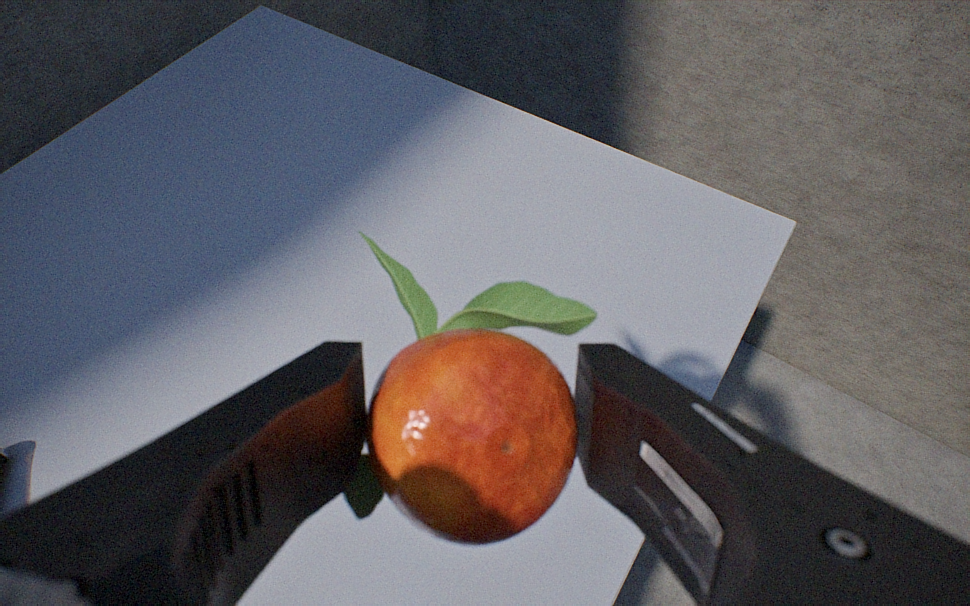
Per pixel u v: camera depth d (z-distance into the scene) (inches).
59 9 23.64
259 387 3.84
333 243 19.80
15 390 17.08
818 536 2.51
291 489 3.72
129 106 24.53
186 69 25.88
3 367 17.54
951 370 38.54
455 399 3.89
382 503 14.82
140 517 2.55
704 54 32.58
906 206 31.95
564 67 39.56
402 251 19.48
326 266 19.25
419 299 5.88
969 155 28.06
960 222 30.77
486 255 19.24
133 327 18.18
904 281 35.63
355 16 37.46
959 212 30.40
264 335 17.82
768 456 3.13
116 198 21.44
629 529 14.23
